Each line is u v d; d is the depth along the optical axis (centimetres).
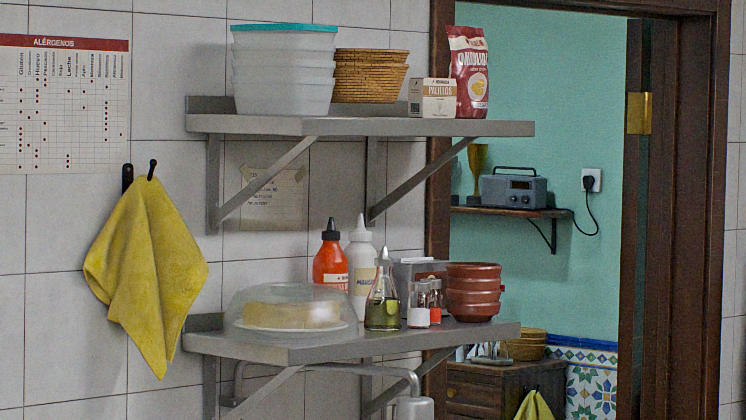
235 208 307.0
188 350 306.7
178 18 303.9
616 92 686.4
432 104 319.9
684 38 426.6
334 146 332.8
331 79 298.5
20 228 282.6
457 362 689.7
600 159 691.9
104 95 293.2
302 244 328.0
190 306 292.5
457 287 330.0
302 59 294.9
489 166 727.2
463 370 685.2
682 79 427.2
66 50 287.1
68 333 290.4
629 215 437.8
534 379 689.6
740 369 439.5
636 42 435.4
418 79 319.7
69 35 287.6
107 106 293.7
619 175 686.4
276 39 295.1
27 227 283.5
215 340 302.3
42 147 284.7
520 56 715.7
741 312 438.5
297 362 292.6
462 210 709.7
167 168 303.8
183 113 305.8
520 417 680.1
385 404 339.1
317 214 330.4
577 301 700.6
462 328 322.7
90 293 293.3
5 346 281.7
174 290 293.0
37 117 283.7
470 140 323.5
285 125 290.4
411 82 321.3
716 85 422.6
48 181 286.0
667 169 429.1
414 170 349.2
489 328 328.0
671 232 429.1
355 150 336.9
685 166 427.3
